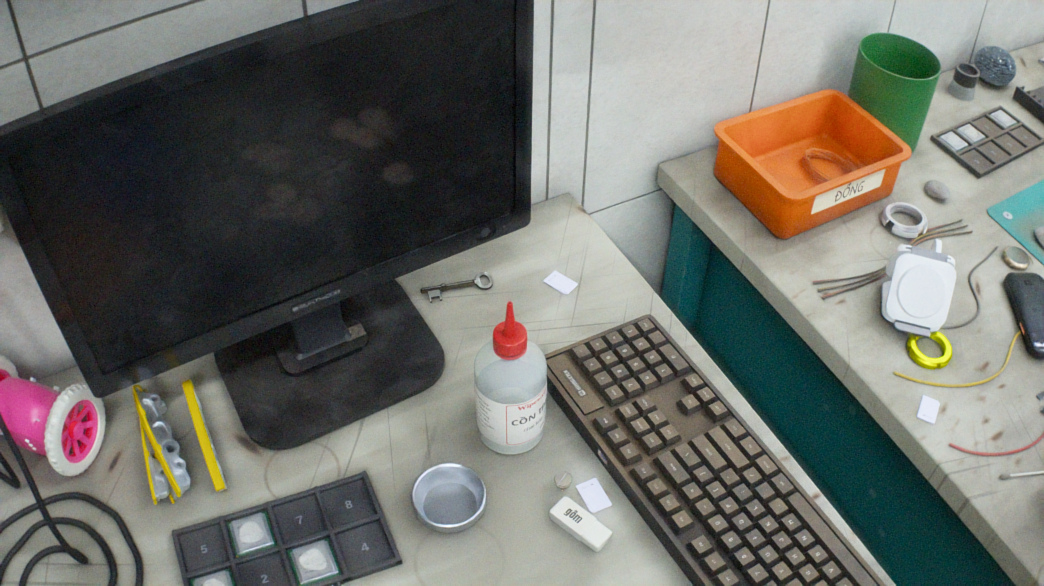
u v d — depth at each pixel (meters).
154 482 0.743
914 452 0.820
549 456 0.803
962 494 0.767
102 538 0.715
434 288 0.940
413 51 0.694
